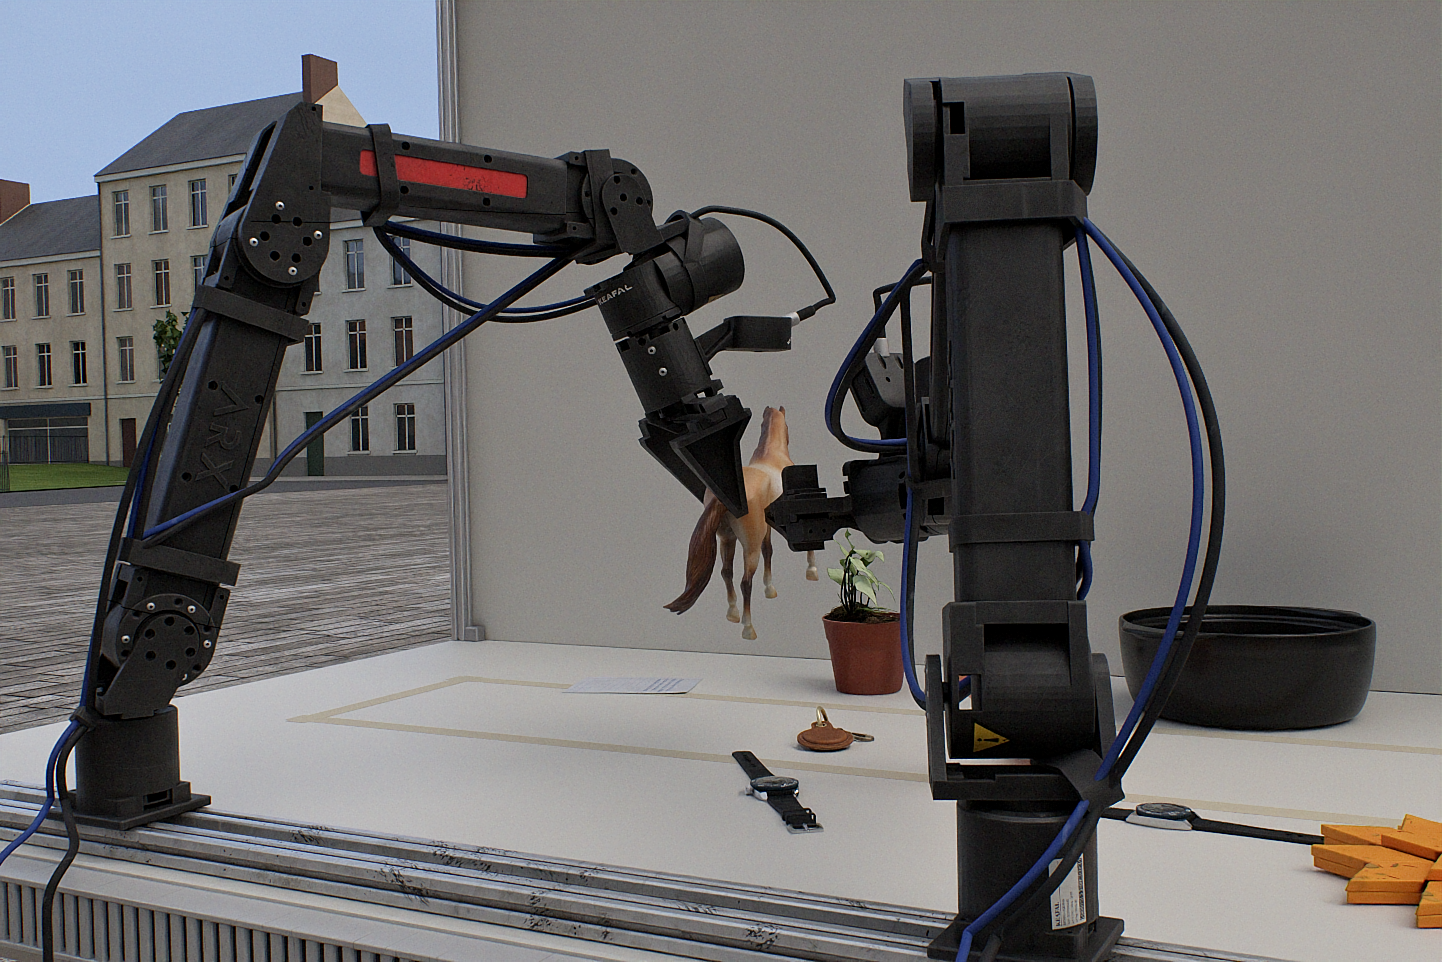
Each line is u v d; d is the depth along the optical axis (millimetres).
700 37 1665
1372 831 832
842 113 1586
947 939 633
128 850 871
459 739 1218
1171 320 633
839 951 652
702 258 1099
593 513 1758
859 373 1012
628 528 1735
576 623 1775
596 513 1756
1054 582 639
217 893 816
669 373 1083
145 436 873
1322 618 1317
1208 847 857
